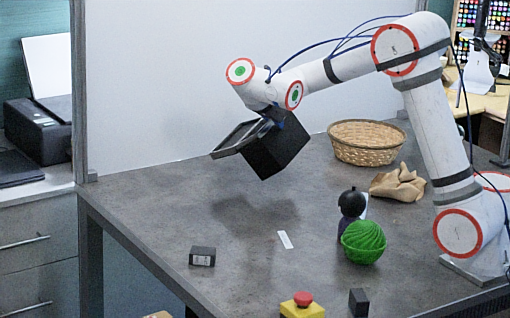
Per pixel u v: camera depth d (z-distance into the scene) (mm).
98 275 2750
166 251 2311
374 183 2707
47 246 2866
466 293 2196
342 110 3141
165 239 2369
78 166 2623
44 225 2835
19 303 2877
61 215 2858
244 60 2404
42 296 2917
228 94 2859
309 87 2413
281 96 2335
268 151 2565
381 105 3233
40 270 2880
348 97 3136
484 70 3948
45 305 2881
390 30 2048
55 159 2947
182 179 2713
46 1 3191
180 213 2509
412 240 2431
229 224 2464
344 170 2834
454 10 4203
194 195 2617
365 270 2273
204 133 2860
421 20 2088
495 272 2238
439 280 2246
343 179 2771
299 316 1966
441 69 2079
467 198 2081
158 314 2125
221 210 2538
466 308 2141
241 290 2158
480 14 3804
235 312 2070
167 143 2798
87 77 2577
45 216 2826
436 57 2072
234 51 2817
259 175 2622
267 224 2475
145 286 3142
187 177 2728
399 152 2990
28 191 2780
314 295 2154
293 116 2691
